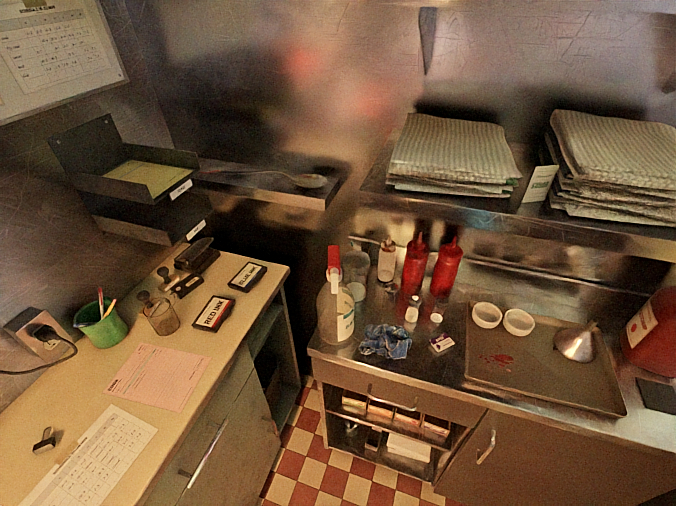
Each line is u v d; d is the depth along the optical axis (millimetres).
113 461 634
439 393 762
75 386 752
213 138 960
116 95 817
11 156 638
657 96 583
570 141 517
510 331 828
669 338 691
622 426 669
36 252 716
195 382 757
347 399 1117
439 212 538
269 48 749
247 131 908
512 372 762
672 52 540
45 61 650
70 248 786
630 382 741
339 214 989
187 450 726
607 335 837
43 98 661
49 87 667
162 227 847
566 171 494
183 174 805
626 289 841
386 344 806
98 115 785
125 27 801
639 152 490
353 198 937
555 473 856
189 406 716
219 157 998
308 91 784
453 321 880
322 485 1359
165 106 942
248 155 959
